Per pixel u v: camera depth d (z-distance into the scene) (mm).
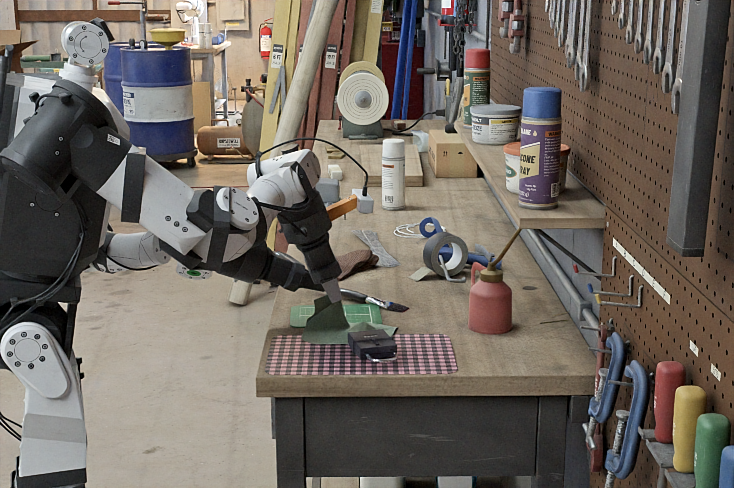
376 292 2205
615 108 1589
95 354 4431
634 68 1479
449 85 4429
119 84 8990
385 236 2677
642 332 1445
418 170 3373
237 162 8902
